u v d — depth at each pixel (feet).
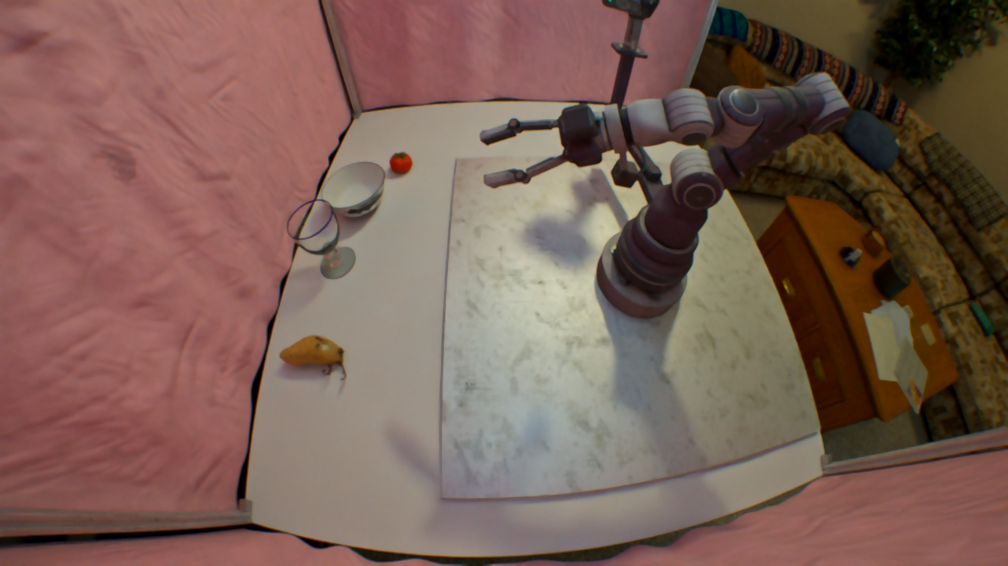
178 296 1.087
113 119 0.639
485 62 2.791
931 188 3.658
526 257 2.056
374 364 1.740
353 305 1.931
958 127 3.091
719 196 1.189
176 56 0.875
